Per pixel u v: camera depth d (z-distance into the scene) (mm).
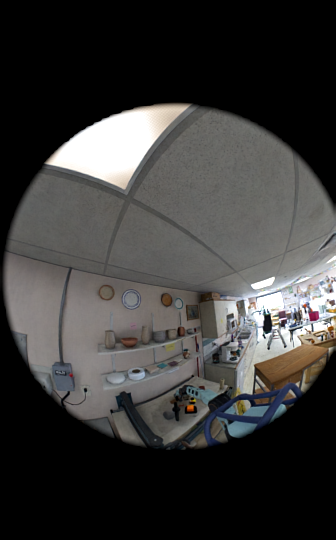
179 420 334
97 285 829
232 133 78
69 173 112
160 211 359
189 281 1265
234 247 612
